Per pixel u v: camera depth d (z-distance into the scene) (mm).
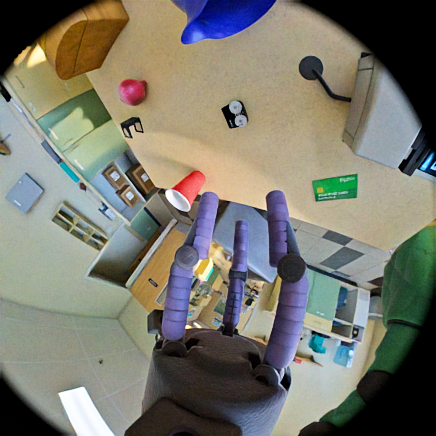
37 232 900
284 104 114
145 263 2669
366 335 686
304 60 52
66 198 1141
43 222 950
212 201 83
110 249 3178
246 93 129
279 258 53
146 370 1356
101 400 488
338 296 1114
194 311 6891
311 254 1301
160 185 533
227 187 333
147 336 1941
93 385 607
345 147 99
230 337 67
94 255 1667
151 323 108
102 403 461
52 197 986
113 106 252
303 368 927
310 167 163
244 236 106
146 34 74
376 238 134
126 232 3500
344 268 1038
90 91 633
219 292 8798
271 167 214
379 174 79
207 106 176
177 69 129
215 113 182
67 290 1323
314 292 1220
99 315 1885
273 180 234
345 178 128
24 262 770
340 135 94
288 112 120
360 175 106
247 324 1669
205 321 7812
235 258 101
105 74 158
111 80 173
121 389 774
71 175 898
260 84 108
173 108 206
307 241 1192
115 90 200
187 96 172
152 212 3877
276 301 1376
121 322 2223
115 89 197
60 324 1041
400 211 70
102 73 155
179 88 162
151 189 1836
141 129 299
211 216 79
